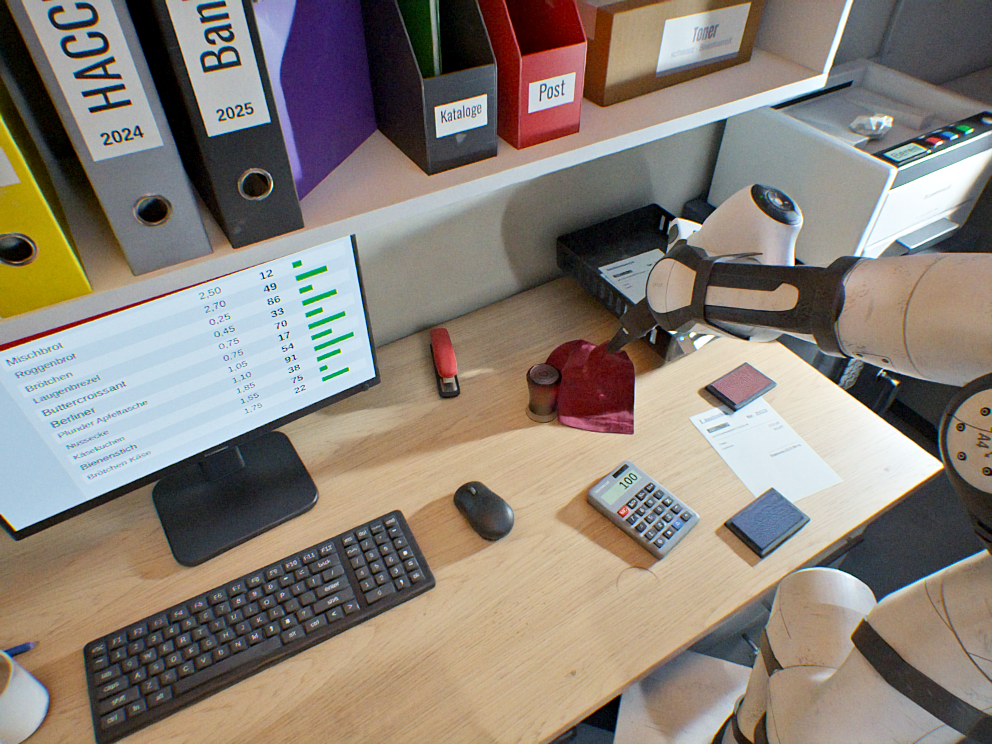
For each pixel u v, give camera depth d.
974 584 0.490
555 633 0.904
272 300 0.882
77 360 0.784
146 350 0.825
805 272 0.619
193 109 0.596
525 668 0.872
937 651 0.503
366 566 0.951
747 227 0.787
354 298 0.956
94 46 0.535
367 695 0.849
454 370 1.178
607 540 1.004
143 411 0.874
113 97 0.563
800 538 1.006
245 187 0.734
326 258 0.890
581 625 0.912
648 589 0.949
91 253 0.693
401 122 0.812
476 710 0.836
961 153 1.220
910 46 1.624
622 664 0.875
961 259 0.543
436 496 1.060
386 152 0.846
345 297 0.946
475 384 1.232
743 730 0.733
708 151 1.468
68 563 0.979
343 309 0.957
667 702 0.968
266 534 1.012
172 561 0.981
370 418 1.175
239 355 0.905
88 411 0.830
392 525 0.995
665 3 0.889
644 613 0.924
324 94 0.759
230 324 0.869
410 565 0.952
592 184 1.344
